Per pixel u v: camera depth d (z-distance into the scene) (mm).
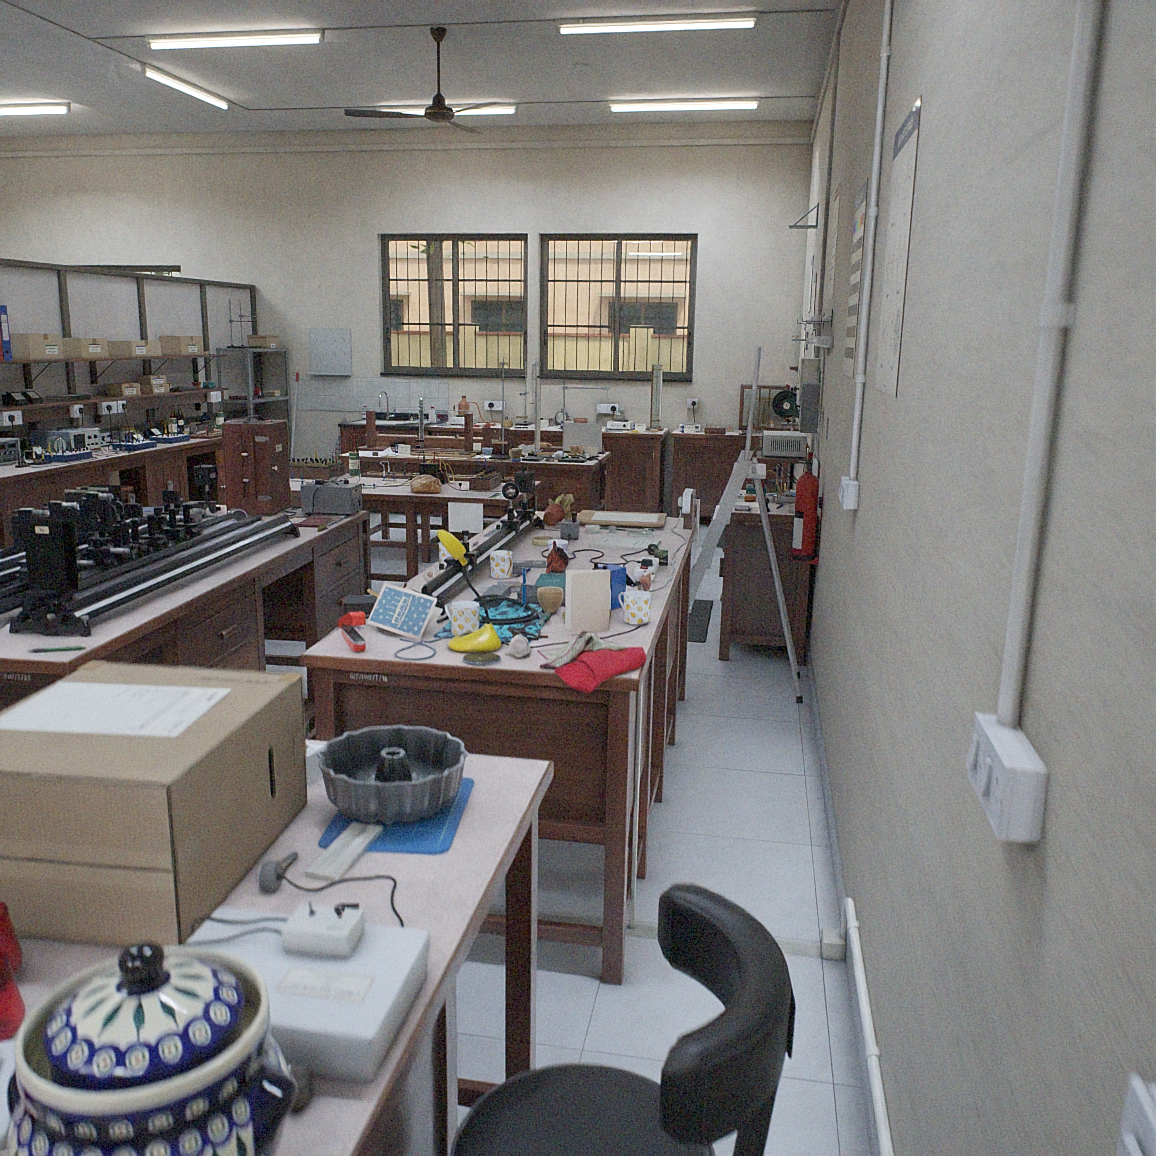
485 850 1702
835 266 5201
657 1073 2461
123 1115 854
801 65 7310
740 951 1358
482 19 6364
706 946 1446
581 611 2929
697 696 5062
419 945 1327
